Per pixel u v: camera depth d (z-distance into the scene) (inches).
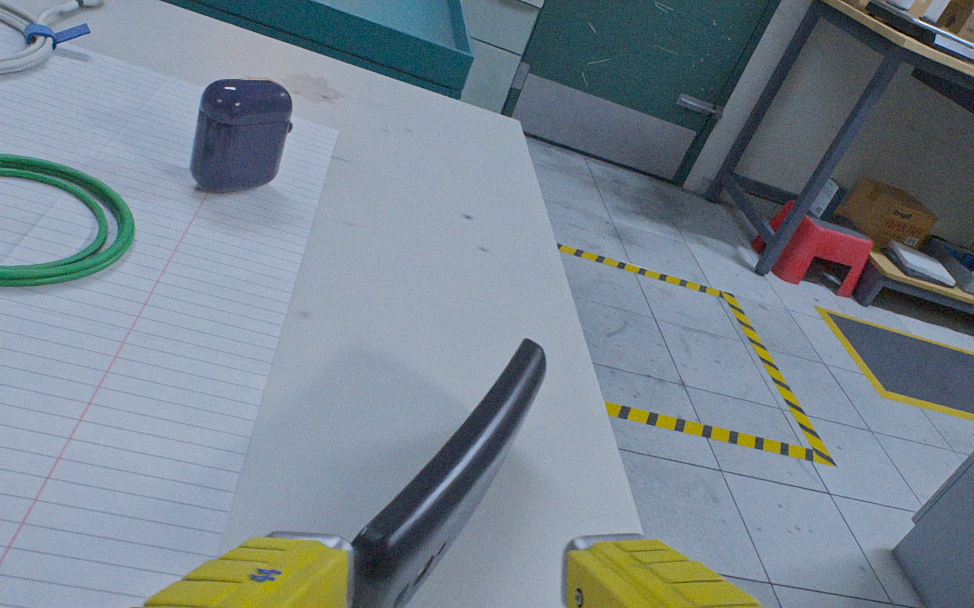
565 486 12.25
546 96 119.77
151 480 9.56
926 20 97.86
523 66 116.76
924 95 126.38
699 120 124.66
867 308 117.04
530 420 13.27
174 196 14.77
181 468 9.86
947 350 114.41
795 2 115.79
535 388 10.94
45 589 8.03
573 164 120.98
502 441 9.76
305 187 16.92
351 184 17.85
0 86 15.65
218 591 4.92
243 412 11.01
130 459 9.69
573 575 6.06
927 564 65.73
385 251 16.01
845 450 80.86
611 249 100.28
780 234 108.41
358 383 12.42
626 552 6.04
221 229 14.46
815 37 119.10
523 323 15.72
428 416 12.40
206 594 4.86
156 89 18.07
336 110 20.99
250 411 11.07
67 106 15.99
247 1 26.19
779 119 126.09
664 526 61.15
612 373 76.43
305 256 14.79
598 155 126.20
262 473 10.28
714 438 73.69
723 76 120.97
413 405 12.48
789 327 100.95
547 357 15.04
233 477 10.04
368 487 10.76
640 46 116.99
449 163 20.90
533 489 11.93
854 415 87.83
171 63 19.55
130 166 15.05
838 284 120.96
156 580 8.55
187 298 12.54
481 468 9.20
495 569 10.42
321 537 6.19
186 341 11.74
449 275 16.18
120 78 17.85
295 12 26.54
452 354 13.98
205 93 14.21
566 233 99.18
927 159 133.10
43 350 10.58
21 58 16.23
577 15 113.48
